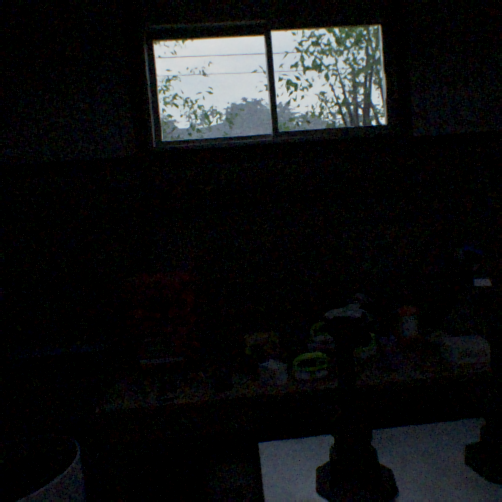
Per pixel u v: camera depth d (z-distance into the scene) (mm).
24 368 1880
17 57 1889
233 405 1362
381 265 1950
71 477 733
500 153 1962
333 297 1951
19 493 672
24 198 1836
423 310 1983
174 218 1889
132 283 1592
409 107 1918
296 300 1940
